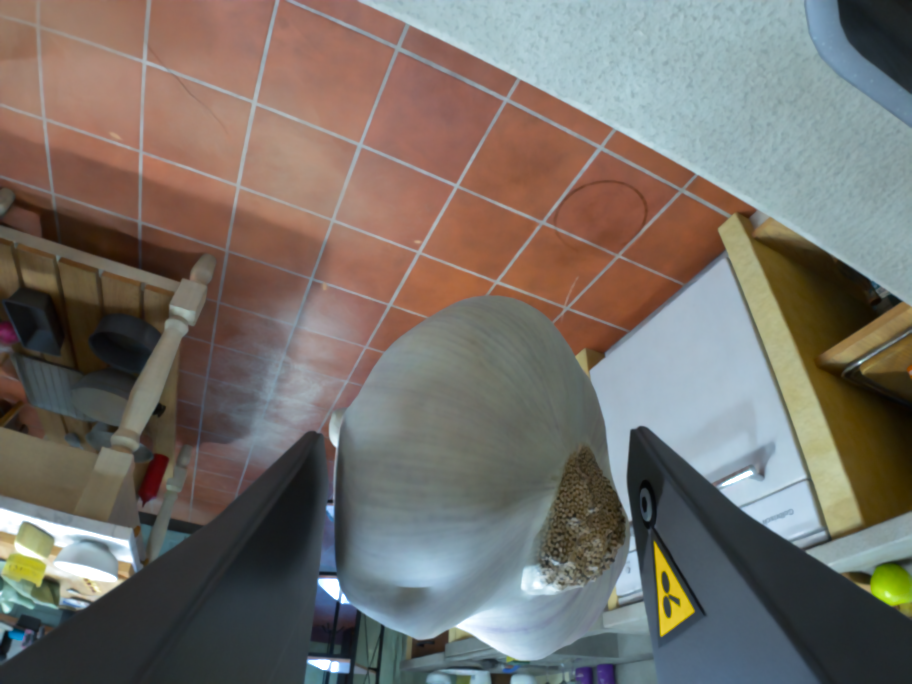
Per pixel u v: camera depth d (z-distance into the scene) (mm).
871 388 1092
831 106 225
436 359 74
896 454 1029
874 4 183
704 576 64
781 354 1098
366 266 1562
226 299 1700
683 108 233
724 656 58
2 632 2827
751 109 230
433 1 202
